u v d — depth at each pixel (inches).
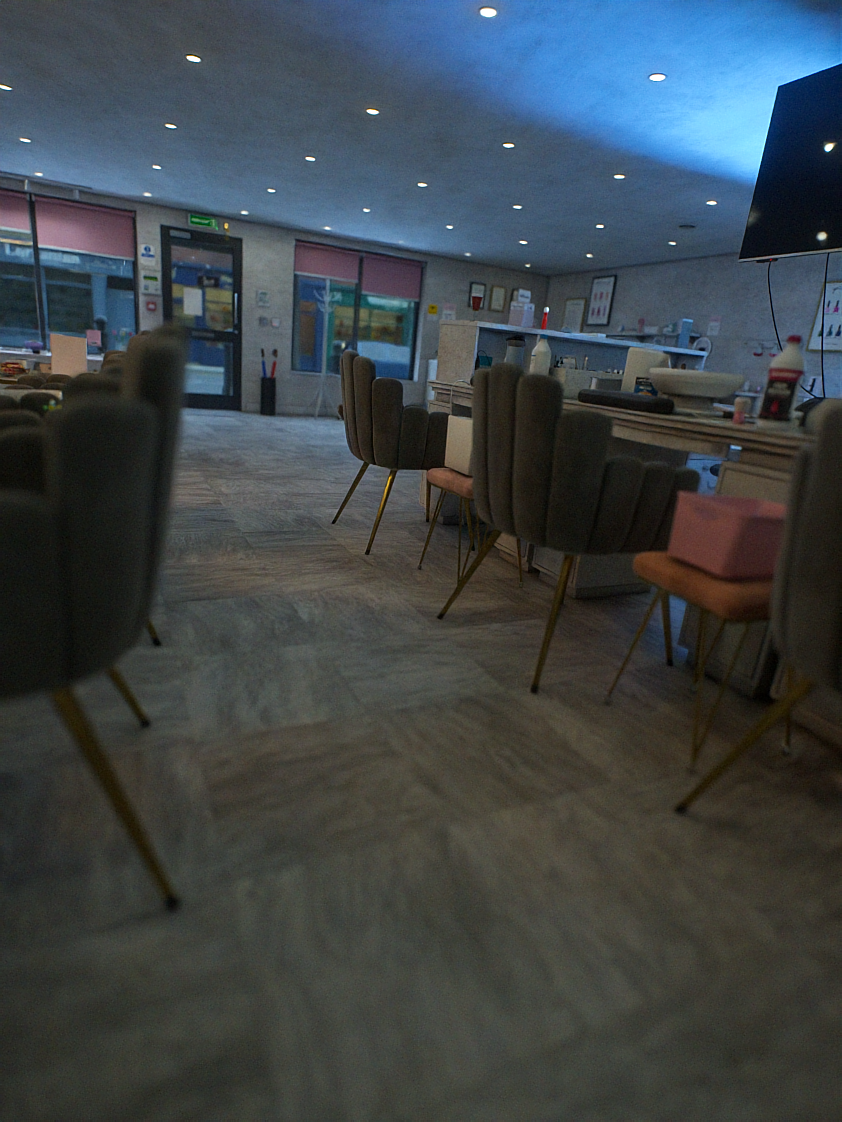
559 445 63.12
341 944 37.47
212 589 89.36
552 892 42.72
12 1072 29.49
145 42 128.88
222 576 94.71
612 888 43.54
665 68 119.01
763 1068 32.84
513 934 39.25
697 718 56.84
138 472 31.59
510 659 76.61
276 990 34.42
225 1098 29.28
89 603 31.43
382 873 42.93
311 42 122.18
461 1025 33.53
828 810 54.08
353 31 116.51
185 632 75.45
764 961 39.06
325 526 127.45
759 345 261.21
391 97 144.23
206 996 33.75
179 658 69.17
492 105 143.26
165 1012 32.75
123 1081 29.55
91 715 57.41
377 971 36.04
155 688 62.82
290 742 56.27
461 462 95.02
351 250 330.19
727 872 46.00
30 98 167.15
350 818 47.74
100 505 30.05
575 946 38.83
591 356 180.37
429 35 115.32
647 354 94.41
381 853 44.66
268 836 45.21
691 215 218.42
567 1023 34.17
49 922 37.08
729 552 53.95
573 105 139.13
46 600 29.78
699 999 36.22
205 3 111.79
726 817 51.93
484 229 271.92
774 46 107.94
